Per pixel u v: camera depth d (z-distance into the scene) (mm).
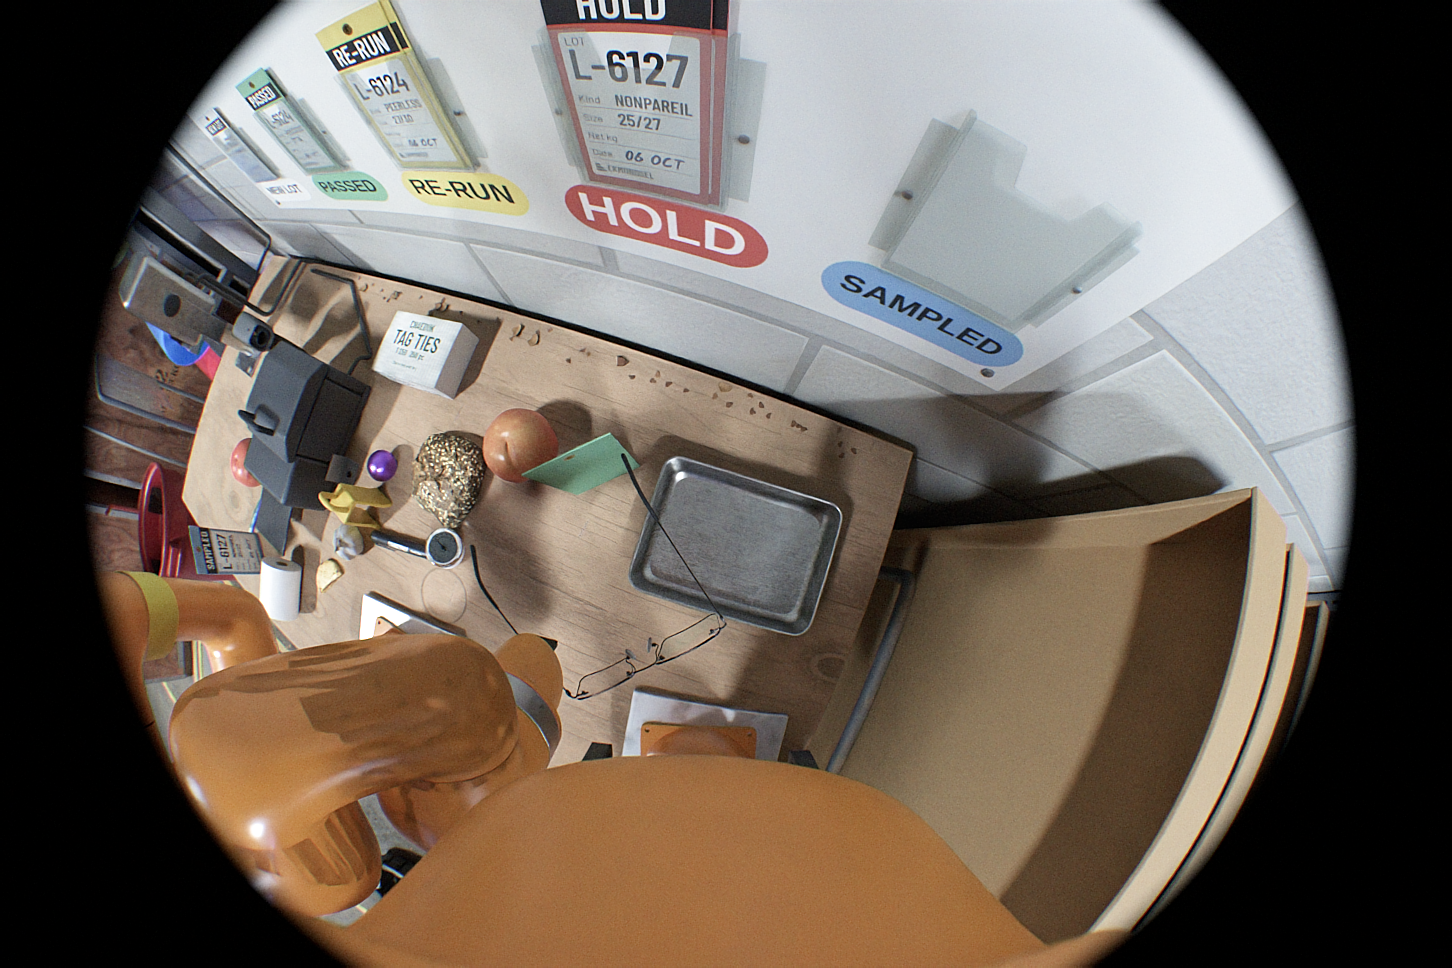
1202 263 99
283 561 420
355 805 91
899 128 139
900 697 672
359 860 73
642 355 514
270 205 361
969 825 342
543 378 506
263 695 73
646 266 361
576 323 551
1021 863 231
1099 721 262
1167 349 176
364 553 455
